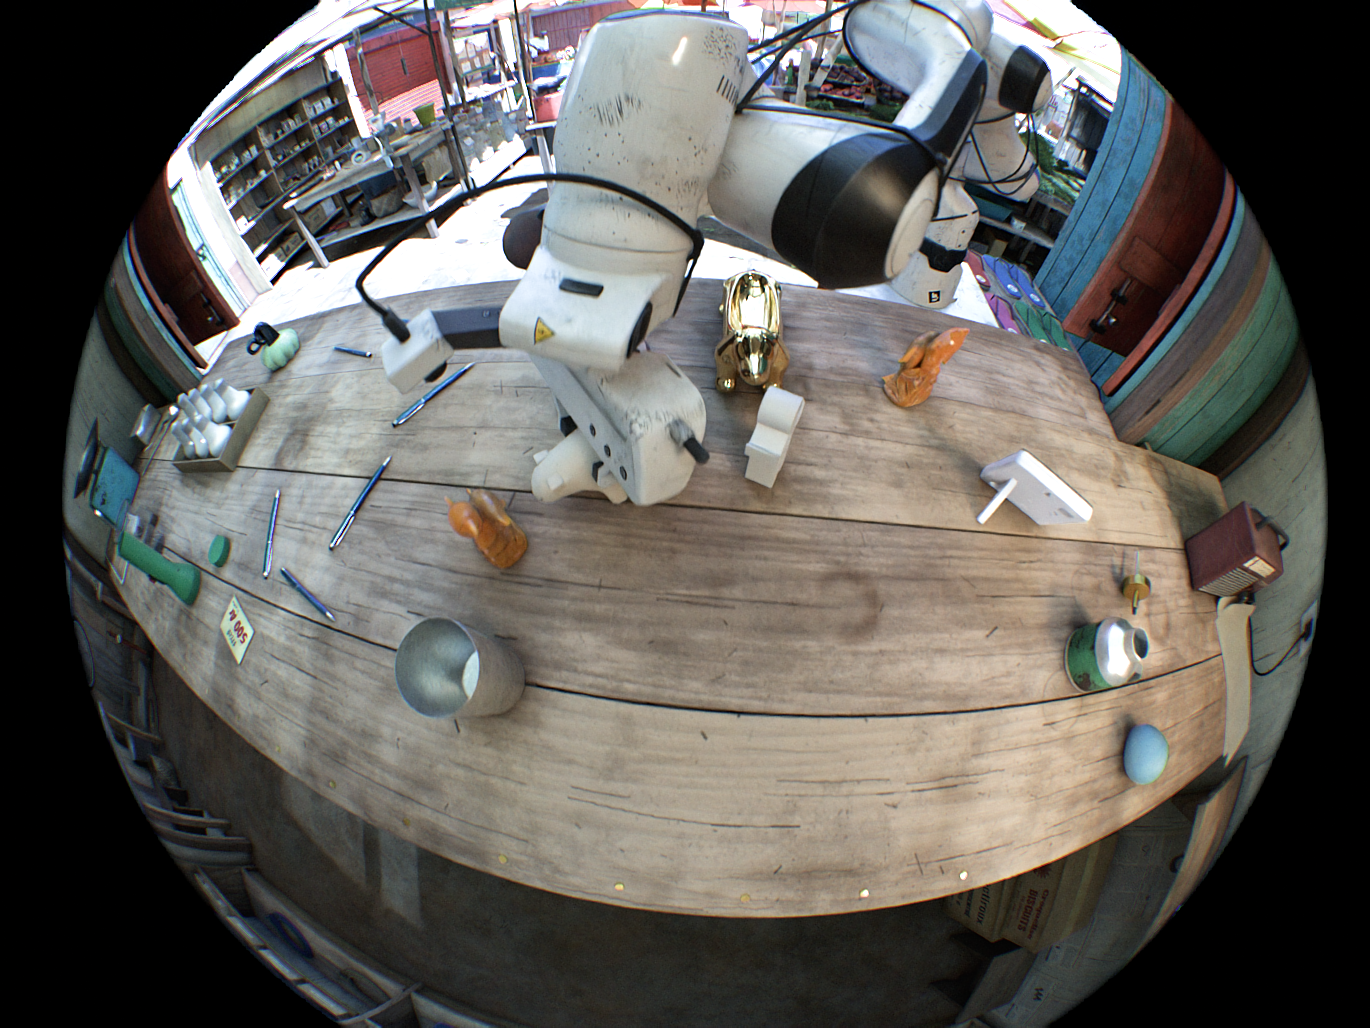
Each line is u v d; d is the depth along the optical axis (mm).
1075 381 500
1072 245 962
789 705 317
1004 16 878
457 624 268
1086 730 281
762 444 343
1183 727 250
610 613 352
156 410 501
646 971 727
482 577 365
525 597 357
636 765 296
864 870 249
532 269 183
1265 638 232
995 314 1008
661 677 329
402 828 253
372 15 699
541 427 440
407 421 450
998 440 438
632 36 101
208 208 1302
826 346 498
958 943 654
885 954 715
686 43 105
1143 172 473
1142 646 245
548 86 1500
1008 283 1106
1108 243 776
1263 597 267
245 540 374
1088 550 372
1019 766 276
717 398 456
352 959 487
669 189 164
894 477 413
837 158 149
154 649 961
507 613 350
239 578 350
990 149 388
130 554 197
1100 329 496
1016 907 519
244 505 399
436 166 2040
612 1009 638
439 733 298
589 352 179
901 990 622
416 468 419
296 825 800
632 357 250
